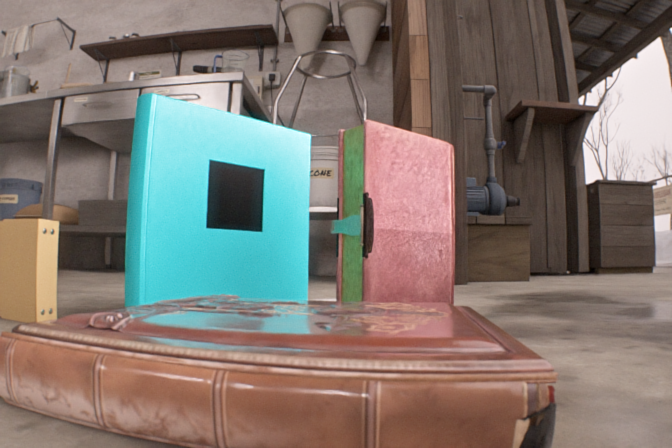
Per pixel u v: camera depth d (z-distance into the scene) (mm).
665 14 3049
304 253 716
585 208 2270
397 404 169
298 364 190
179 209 556
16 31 2344
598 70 4387
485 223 1747
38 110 1928
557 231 2273
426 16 1557
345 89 2413
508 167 2306
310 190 1776
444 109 1518
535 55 2347
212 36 2317
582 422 210
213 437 180
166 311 276
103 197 2437
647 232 2324
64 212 2020
